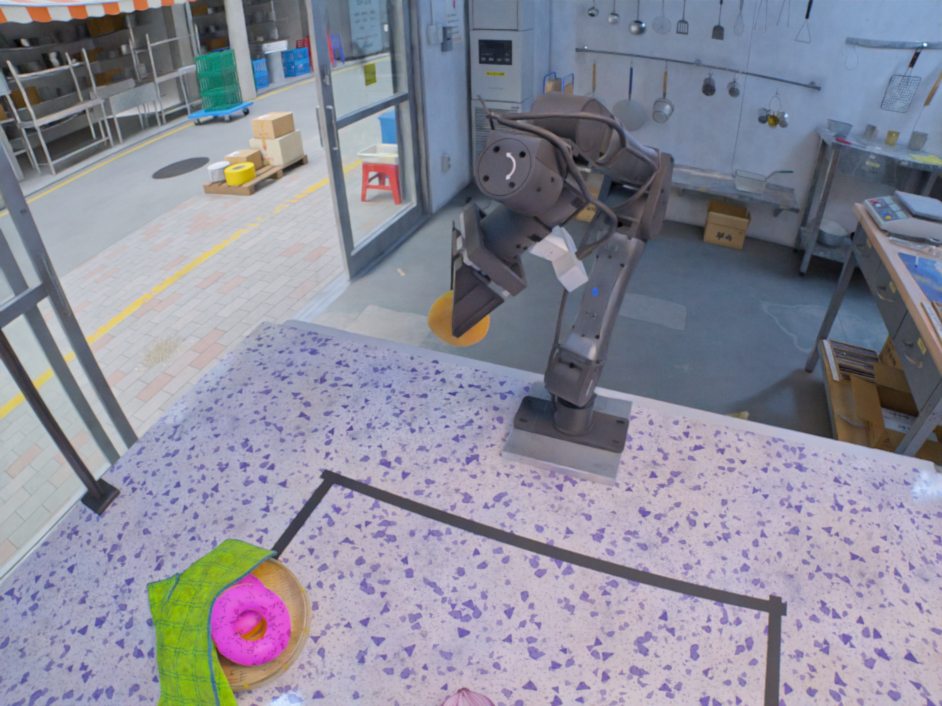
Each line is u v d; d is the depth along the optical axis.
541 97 0.495
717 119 3.010
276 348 1.099
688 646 0.576
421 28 2.915
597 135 0.514
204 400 0.974
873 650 0.525
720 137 3.072
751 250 3.220
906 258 1.385
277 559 0.703
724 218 3.139
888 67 2.339
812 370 2.218
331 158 2.547
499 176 0.450
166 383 2.336
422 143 3.384
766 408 2.067
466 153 4.003
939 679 0.493
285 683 0.558
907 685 0.490
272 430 0.908
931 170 2.206
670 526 0.723
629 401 0.940
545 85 5.532
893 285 1.381
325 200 4.058
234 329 2.670
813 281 2.905
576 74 3.226
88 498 0.761
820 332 2.110
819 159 2.778
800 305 2.690
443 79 3.346
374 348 1.087
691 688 0.531
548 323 2.605
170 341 2.612
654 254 3.164
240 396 0.981
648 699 0.528
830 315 2.029
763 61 2.652
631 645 0.587
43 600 0.614
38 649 0.557
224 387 1.004
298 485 0.810
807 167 2.908
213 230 3.751
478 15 3.323
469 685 0.561
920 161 2.220
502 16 3.267
